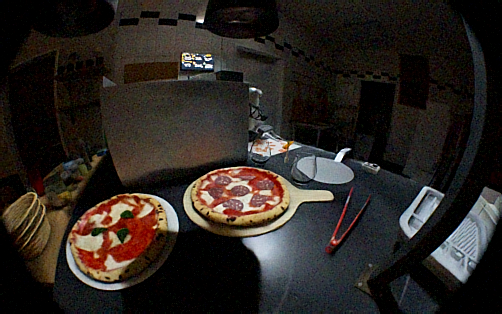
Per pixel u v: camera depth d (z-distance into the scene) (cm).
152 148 40.7
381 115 466.7
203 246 23.6
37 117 39.8
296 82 222.3
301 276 17.1
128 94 30.8
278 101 221.5
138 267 14.0
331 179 49.3
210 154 54.9
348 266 17.0
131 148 36.3
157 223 25.4
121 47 74.4
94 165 55.9
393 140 236.6
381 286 9.7
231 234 26.5
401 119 210.6
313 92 264.6
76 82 59.3
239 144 61.8
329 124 225.2
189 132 47.1
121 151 34.4
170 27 92.3
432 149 123.4
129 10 57.4
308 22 172.0
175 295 12.4
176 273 16.6
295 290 14.5
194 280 16.0
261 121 89.1
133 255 16.7
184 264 18.8
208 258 21.0
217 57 136.0
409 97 180.8
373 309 6.7
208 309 11.0
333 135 366.9
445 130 97.0
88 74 62.0
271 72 199.9
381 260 15.6
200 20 104.9
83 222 18.4
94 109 80.7
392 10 62.7
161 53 100.8
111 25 55.8
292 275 17.5
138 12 64.4
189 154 49.6
